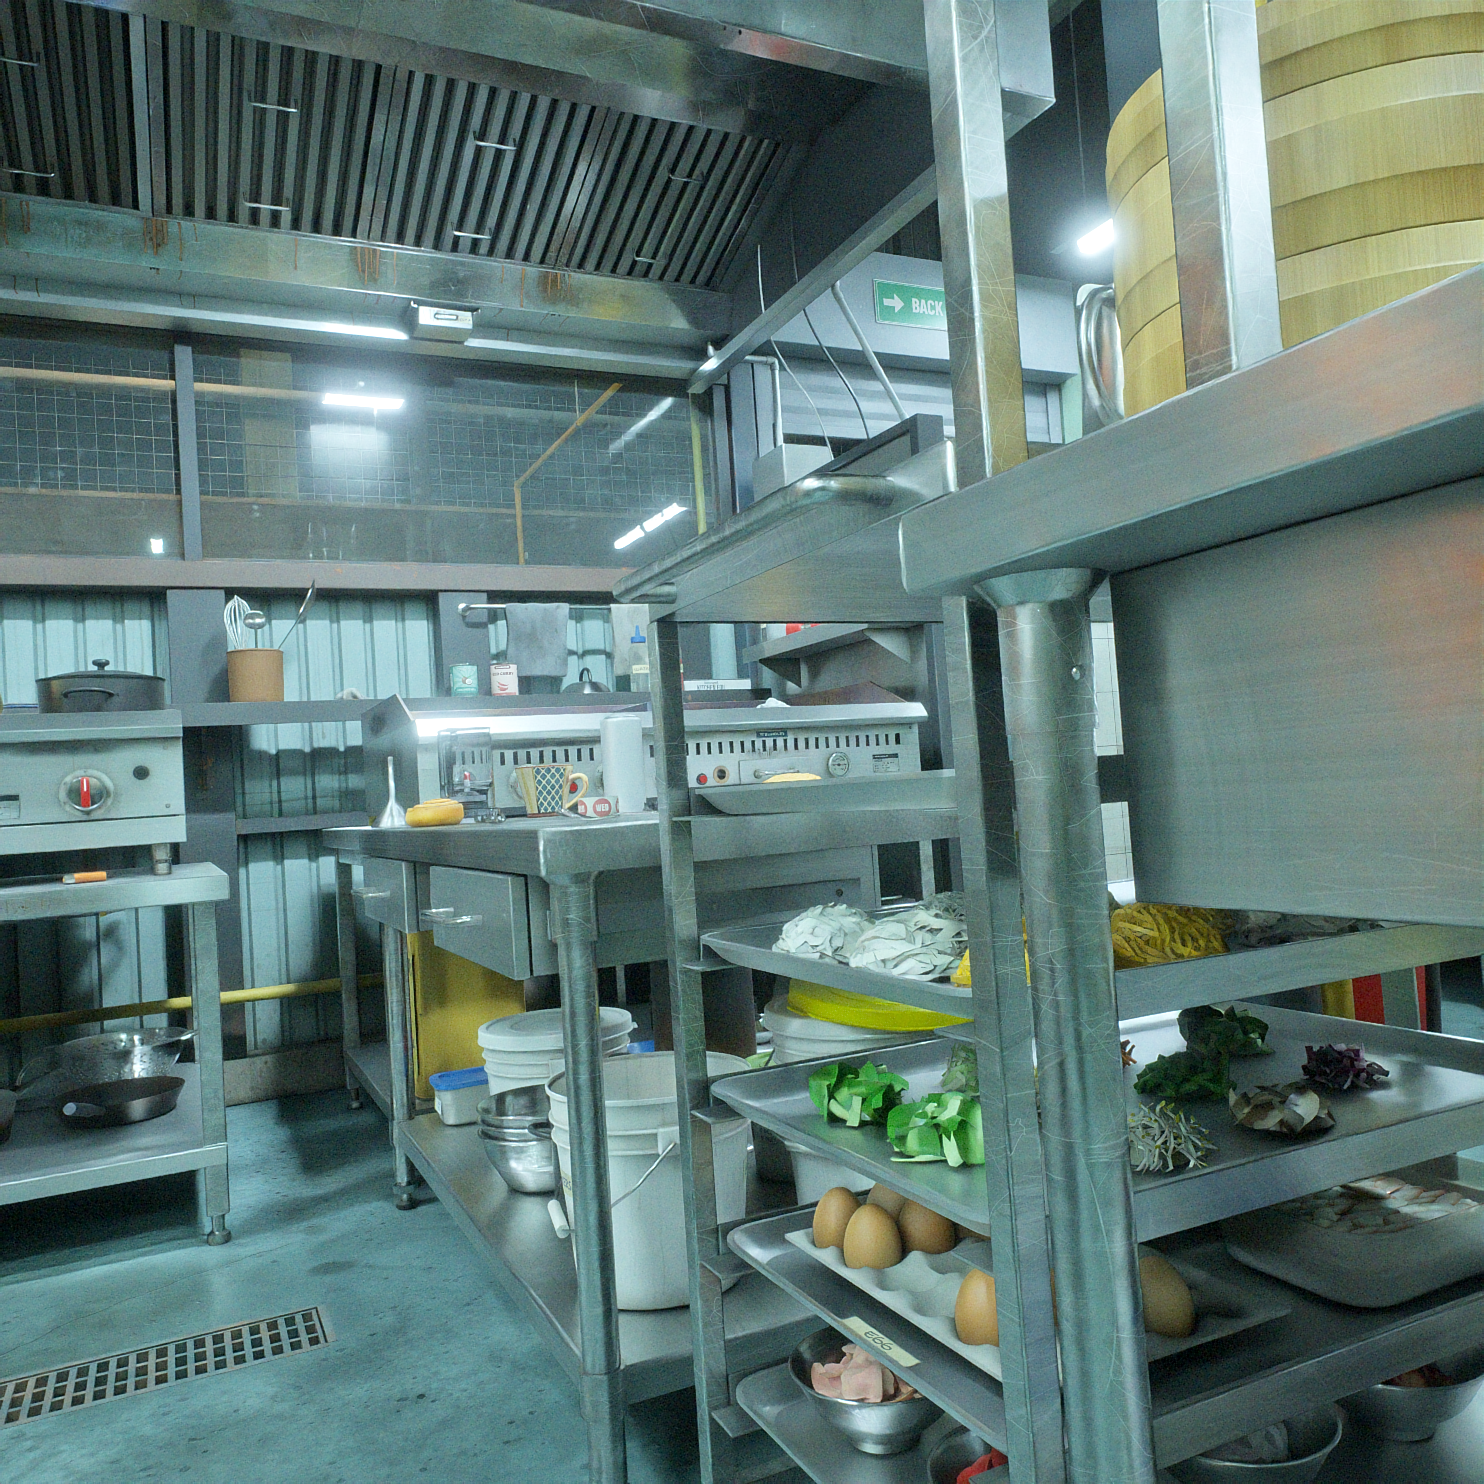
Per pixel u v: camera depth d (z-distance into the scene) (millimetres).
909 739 2918
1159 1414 664
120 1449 1434
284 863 3310
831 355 4037
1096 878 534
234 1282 1927
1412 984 1050
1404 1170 1022
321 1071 3230
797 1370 932
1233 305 420
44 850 2185
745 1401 947
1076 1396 530
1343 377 361
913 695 3070
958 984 756
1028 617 537
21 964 3032
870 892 1429
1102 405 728
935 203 4410
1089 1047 528
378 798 2878
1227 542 492
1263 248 427
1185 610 512
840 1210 931
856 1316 858
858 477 662
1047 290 4365
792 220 3252
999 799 617
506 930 1263
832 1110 919
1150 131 511
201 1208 2313
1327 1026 1074
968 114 553
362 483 10063
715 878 1344
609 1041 2030
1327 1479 833
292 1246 2070
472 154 2954
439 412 6327
